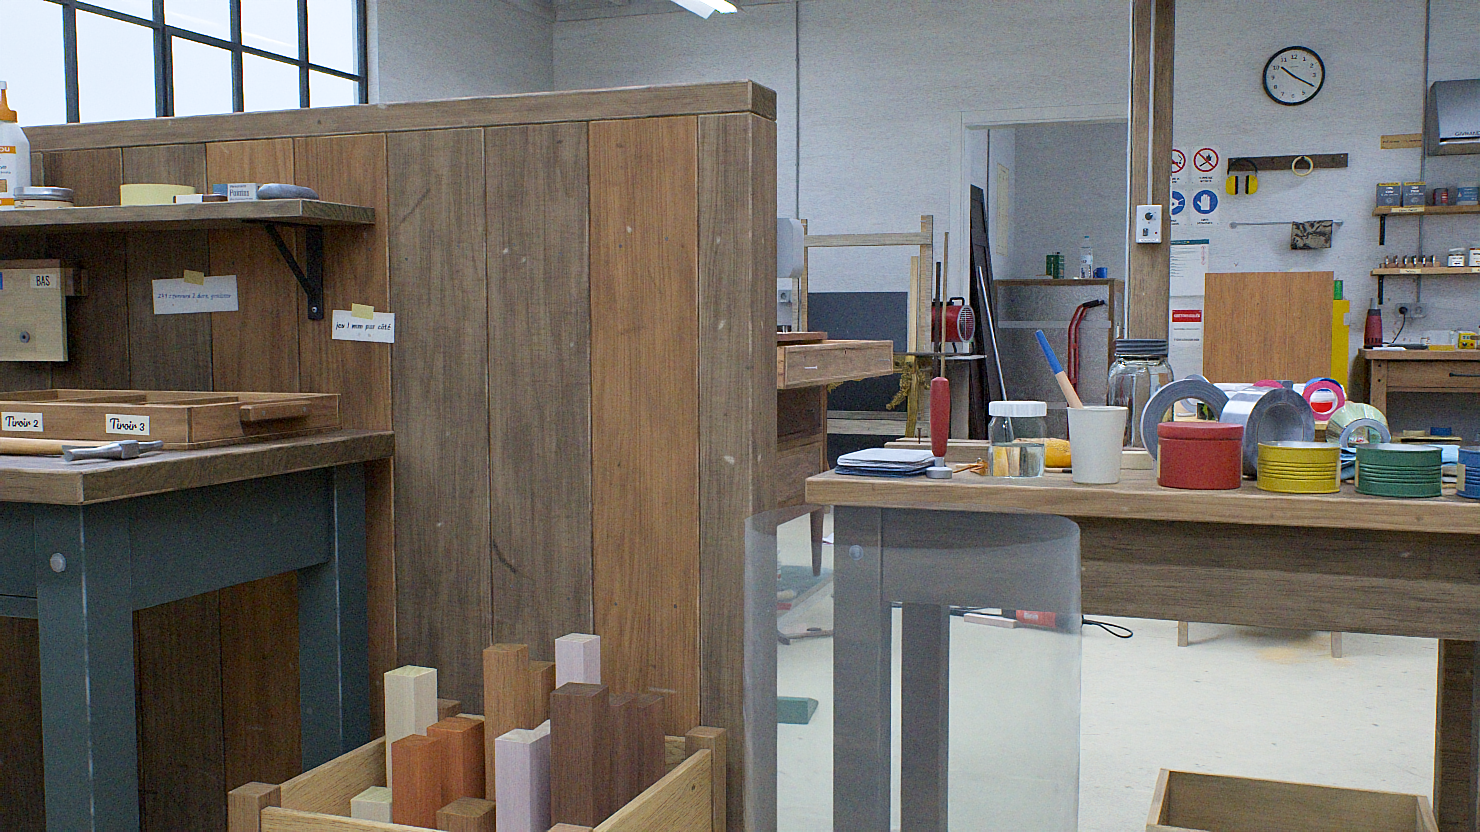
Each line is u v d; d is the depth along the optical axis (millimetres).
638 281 1800
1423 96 7108
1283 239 7395
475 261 1880
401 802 1646
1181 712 3655
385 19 7126
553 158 1829
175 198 1871
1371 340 7009
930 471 1860
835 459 7752
